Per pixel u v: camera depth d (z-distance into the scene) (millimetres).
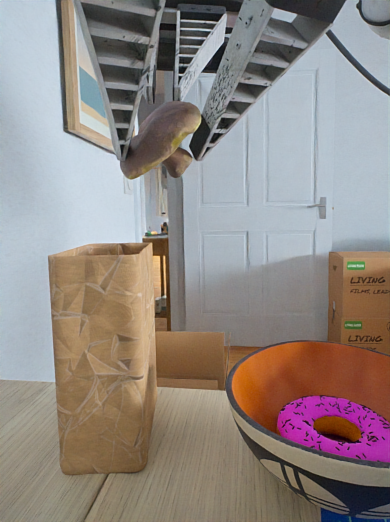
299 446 230
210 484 306
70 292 301
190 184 2486
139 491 299
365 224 2490
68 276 299
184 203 2506
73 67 889
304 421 312
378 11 458
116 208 1276
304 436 293
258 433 252
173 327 2671
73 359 307
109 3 127
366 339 2066
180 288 2631
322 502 241
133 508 282
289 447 232
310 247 2443
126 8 130
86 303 303
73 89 890
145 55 149
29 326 764
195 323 2592
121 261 299
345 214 2500
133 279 302
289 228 2441
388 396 359
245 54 166
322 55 2298
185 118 189
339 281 2113
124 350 307
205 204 2497
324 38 2395
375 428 305
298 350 403
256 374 374
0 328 674
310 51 2304
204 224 2506
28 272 761
